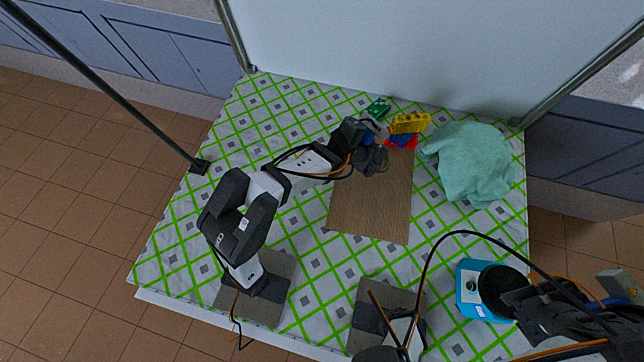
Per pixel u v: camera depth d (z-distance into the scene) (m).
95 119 1.888
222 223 0.337
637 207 1.258
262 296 0.650
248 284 0.512
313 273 0.694
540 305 0.361
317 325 0.643
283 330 0.640
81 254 1.481
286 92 0.964
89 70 0.445
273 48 0.888
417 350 0.417
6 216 1.585
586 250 1.444
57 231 1.540
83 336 1.309
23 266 1.458
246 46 0.915
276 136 0.882
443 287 0.675
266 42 0.872
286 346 0.628
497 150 0.686
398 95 0.929
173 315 1.342
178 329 1.315
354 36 0.758
